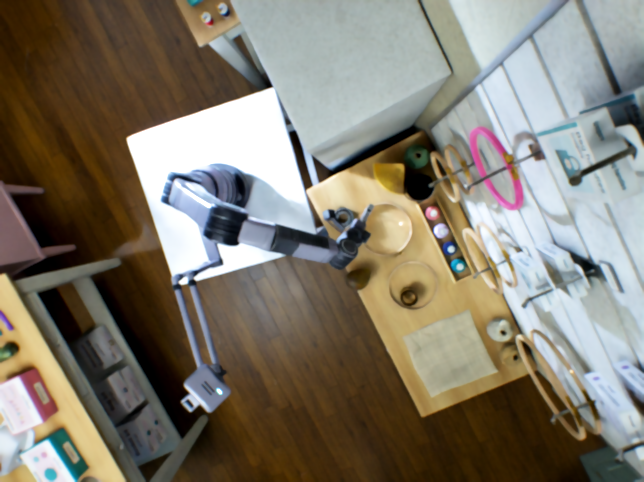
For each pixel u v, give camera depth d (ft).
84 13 7.152
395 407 7.595
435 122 3.486
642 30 1.077
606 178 1.051
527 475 7.525
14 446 5.262
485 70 2.057
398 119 3.606
